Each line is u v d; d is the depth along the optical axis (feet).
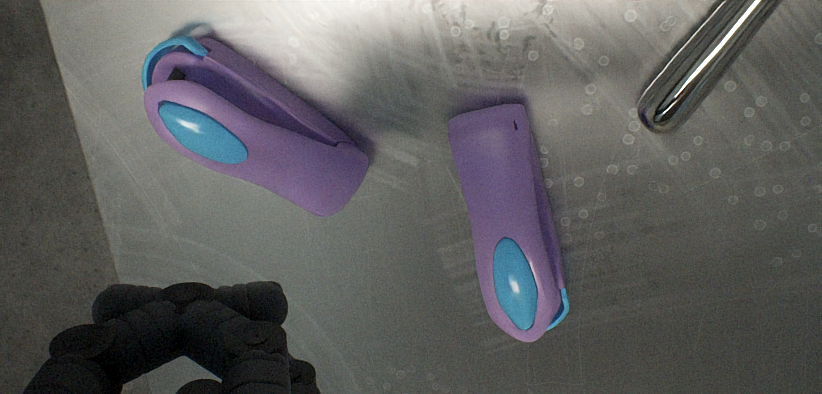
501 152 1.415
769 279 1.552
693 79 1.363
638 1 1.410
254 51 1.521
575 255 1.582
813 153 1.462
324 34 1.495
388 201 1.591
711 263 1.555
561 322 1.635
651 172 1.509
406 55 1.490
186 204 1.645
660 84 1.391
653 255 1.563
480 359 1.685
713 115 1.461
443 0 1.449
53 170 4.681
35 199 4.759
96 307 0.919
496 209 1.413
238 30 1.511
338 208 1.511
